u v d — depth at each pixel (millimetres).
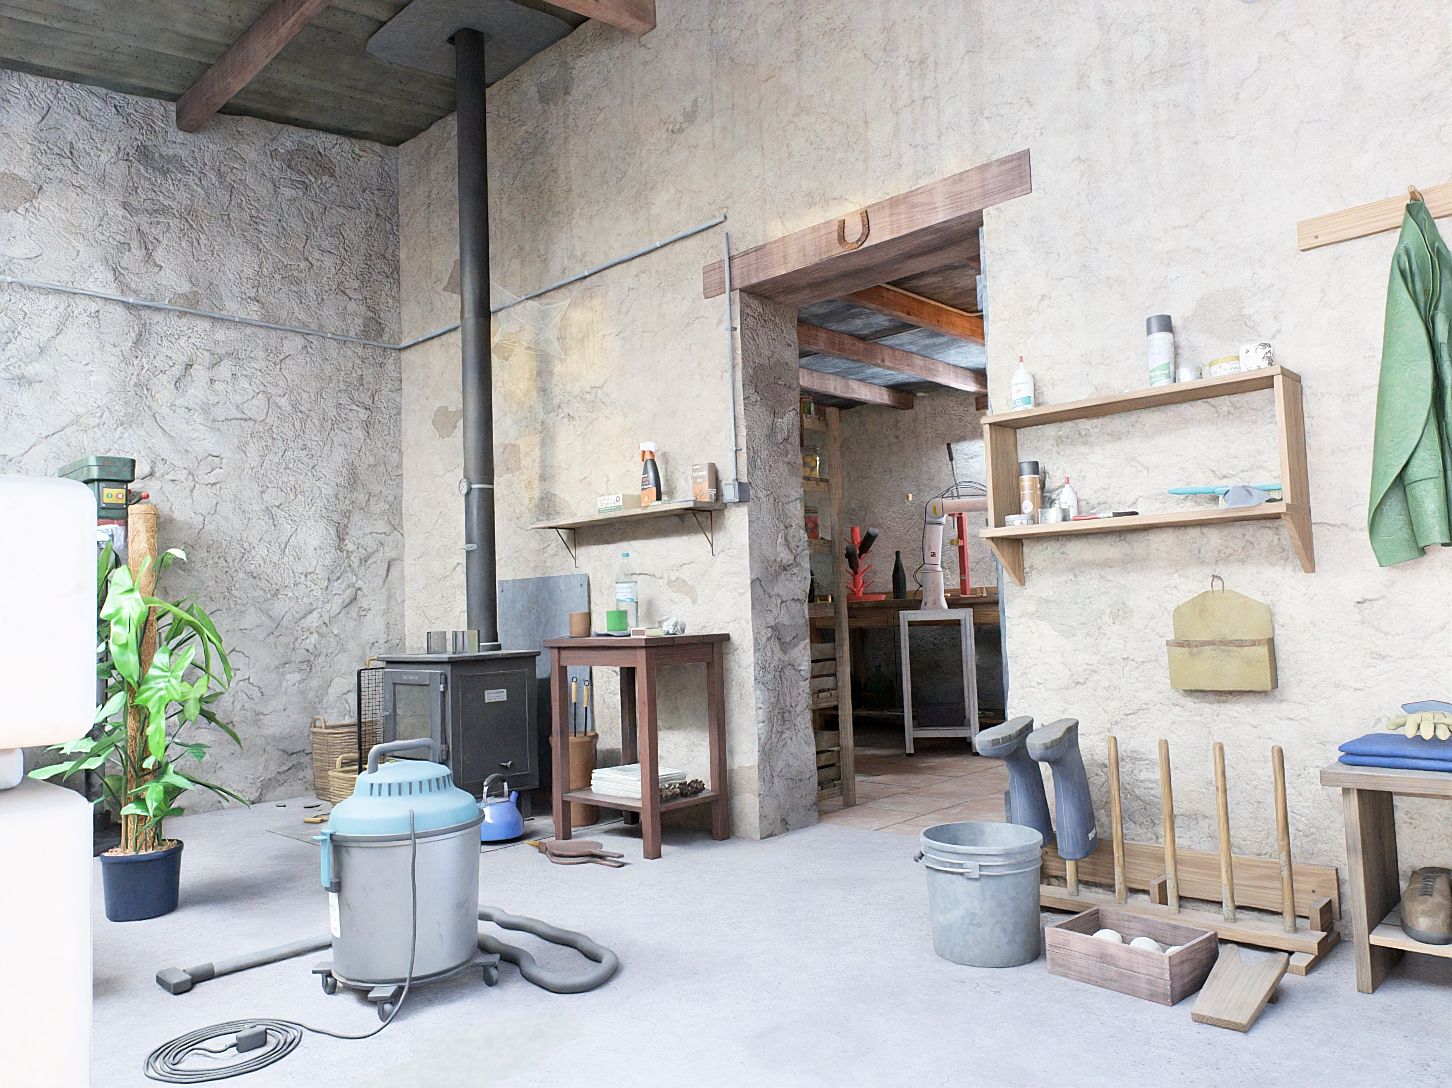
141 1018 2184
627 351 4203
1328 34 2459
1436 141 2304
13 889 224
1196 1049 1851
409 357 5410
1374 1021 1943
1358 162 2411
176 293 4669
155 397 4582
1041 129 2966
